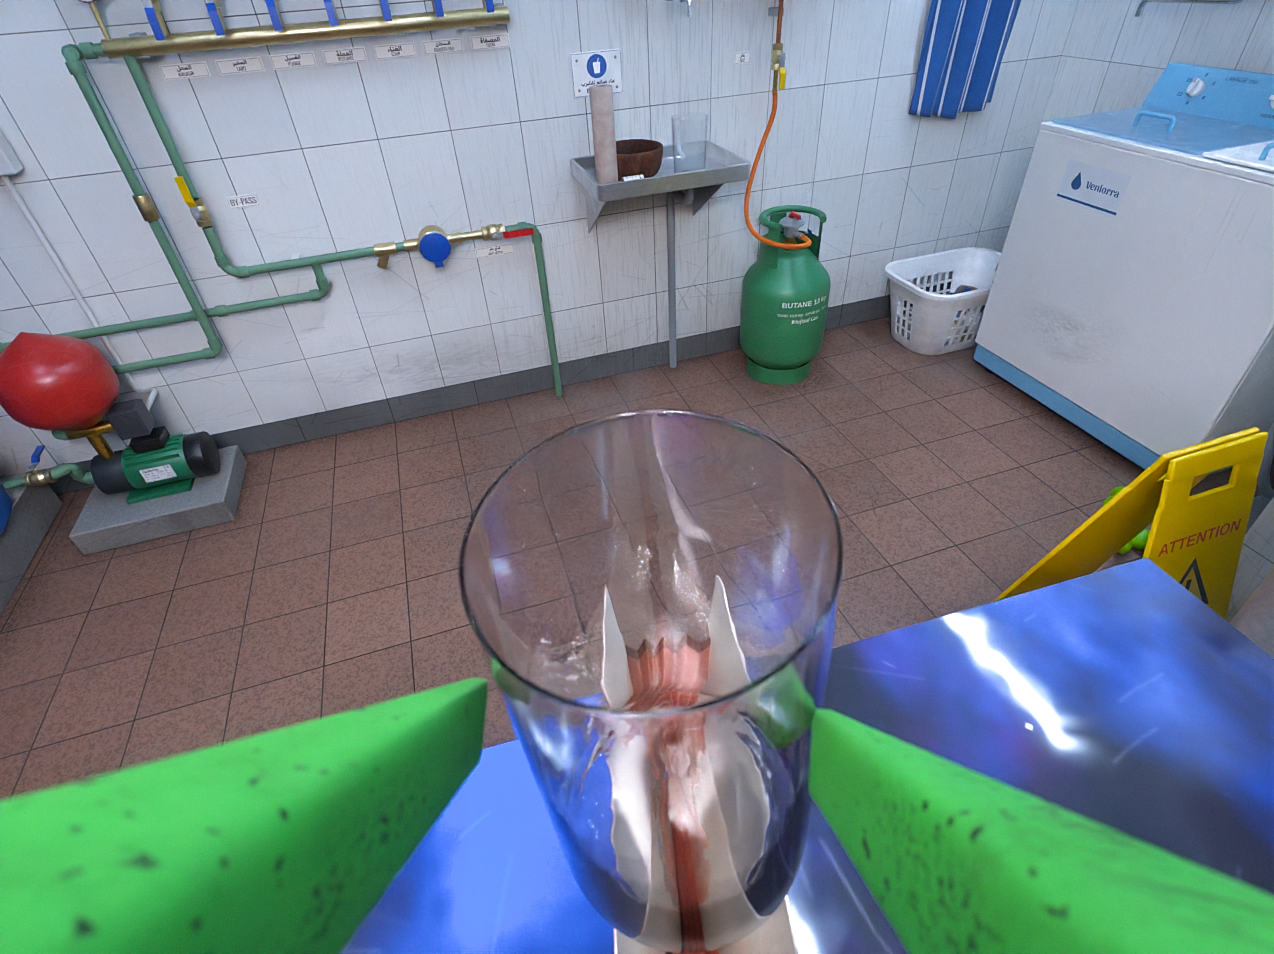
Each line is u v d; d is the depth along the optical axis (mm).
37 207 1659
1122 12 2092
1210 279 1586
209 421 2114
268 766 64
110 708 1470
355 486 2049
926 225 2554
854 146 2266
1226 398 1615
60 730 1433
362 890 71
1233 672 573
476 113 1845
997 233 2689
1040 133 1920
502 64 1796
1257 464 1107
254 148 1730
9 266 1711
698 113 2036
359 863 70
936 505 1846
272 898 53
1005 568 1653
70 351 1658
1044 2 2180
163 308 1882
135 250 1779
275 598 1701
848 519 1820
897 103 2224
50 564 1845
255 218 1824
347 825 66
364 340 2120
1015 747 531
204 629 1633
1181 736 531
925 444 2066
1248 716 541
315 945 61
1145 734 534
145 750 1385
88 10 1483
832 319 2678
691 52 1929
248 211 1809
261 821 53
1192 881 55
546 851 488
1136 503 1195
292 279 1946
